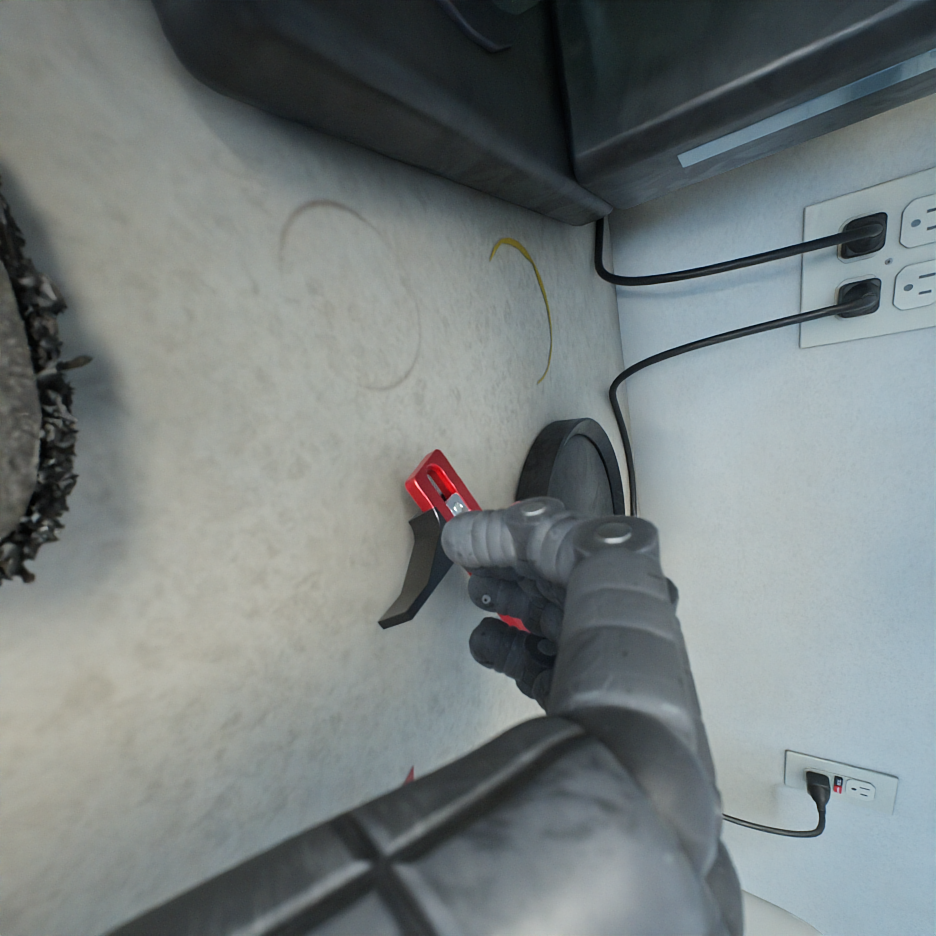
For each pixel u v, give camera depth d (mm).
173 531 101
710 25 173
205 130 107
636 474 518
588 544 65
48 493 68
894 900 595
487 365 223
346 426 145
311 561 133
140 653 95
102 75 90
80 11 87
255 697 117
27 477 65
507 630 125
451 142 148
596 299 385
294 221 128
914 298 339
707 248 394
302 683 130
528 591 104
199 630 105
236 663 113
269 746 121
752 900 452
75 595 86
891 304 349
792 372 402
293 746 127
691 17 174
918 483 392
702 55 177
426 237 181
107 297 91
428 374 182
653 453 498
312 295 134
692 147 207
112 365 91
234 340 113
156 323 98
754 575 500
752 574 501
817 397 401
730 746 621
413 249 174
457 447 200
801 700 537
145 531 96
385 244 161
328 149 139
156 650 98
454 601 197
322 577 136
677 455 485
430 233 184
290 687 126
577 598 56
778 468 442
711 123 189
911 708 477
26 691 80
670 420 473
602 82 196
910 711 479
